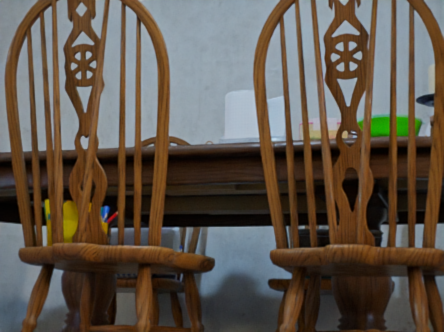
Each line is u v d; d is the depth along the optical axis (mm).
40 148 4204
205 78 4026
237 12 4046
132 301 3913
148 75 4114
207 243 3865
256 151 2335
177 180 2429
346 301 2630
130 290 3529
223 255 3833
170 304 3858
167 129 2145
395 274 2313
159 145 2147
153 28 2154
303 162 2339
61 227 2132
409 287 2047
